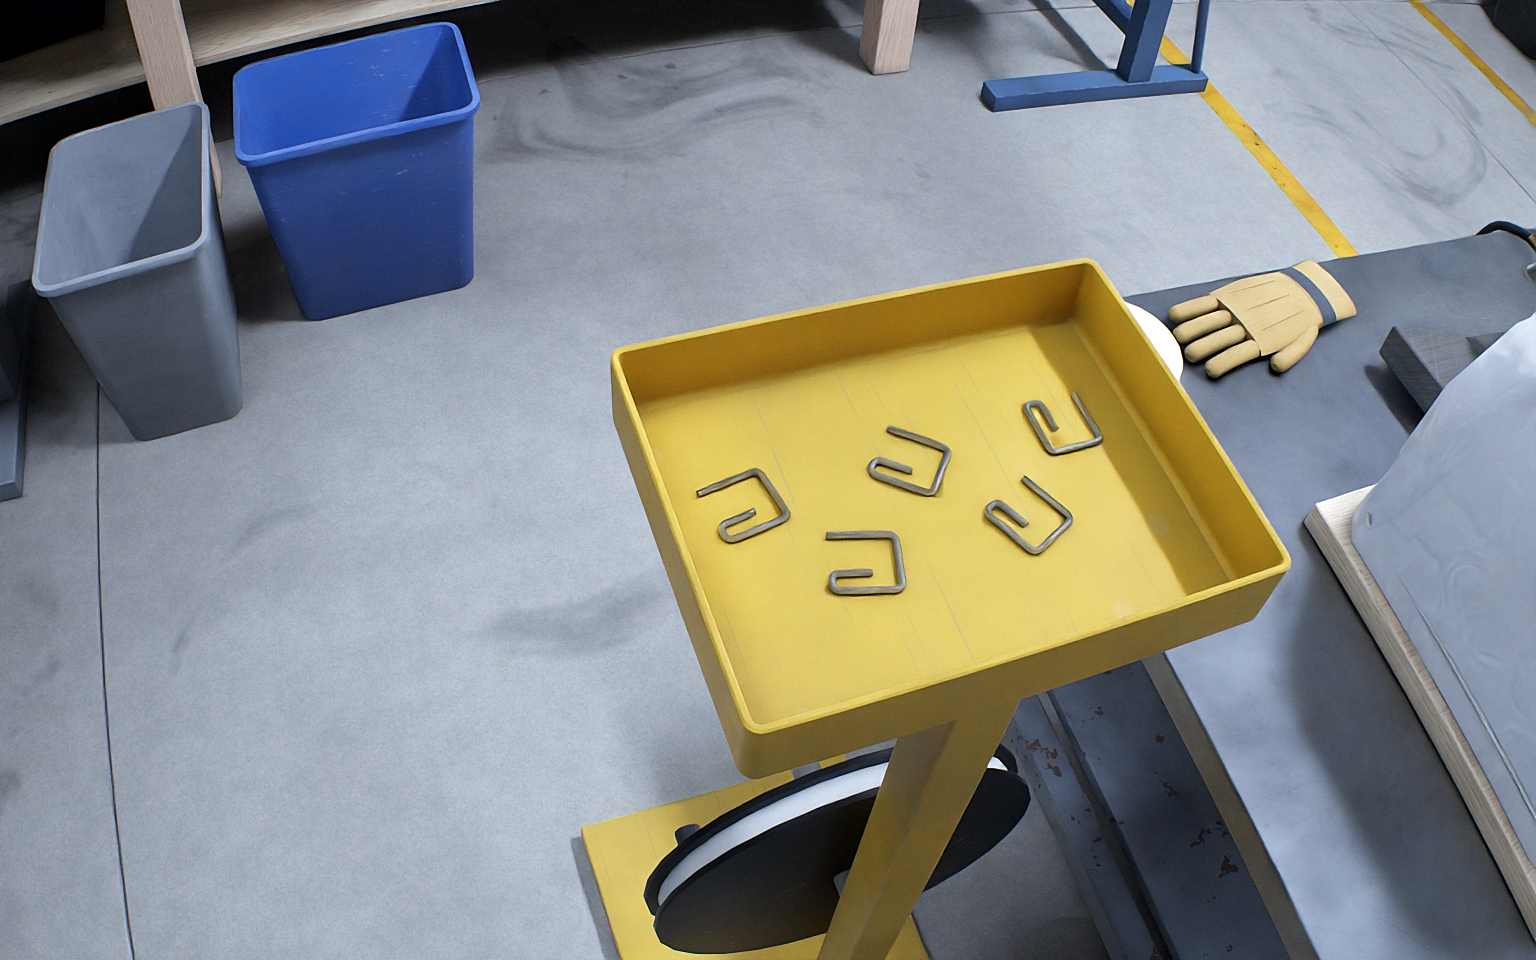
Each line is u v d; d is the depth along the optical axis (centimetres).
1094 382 69.9
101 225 182.6
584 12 257.1
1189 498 65.1
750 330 65.0
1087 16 270.1
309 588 169.7
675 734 160.6
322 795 151.9
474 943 142.3
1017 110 244.3
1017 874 151.4
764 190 223.6
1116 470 66.3
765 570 61.3
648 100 238.4
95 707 155.9
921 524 63.4
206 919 140.4
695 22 256.3
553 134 230.7
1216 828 134.5
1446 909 85.7
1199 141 243.9
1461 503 88.9
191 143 179.2
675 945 100.3
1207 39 269.9
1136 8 236.0
